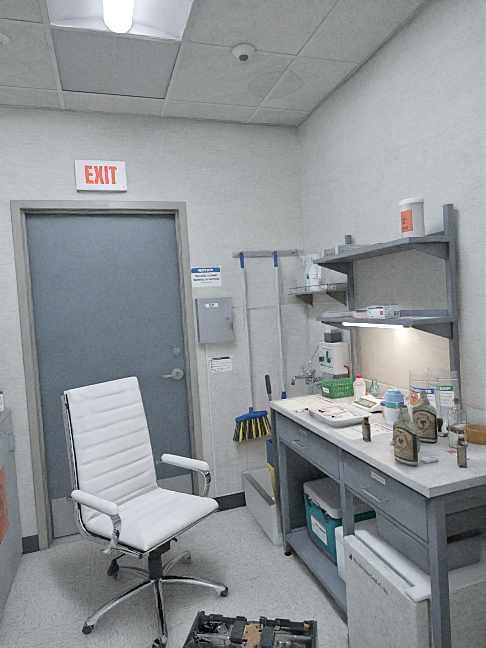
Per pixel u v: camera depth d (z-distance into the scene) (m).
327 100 2.806
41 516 2.737
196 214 3.023
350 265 2.614
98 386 2.313
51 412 2.836
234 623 1.811
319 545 2.333
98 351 2.920
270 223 3.196
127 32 2.019
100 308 2.919
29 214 2.774
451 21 1.822
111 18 1.914
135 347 2.996
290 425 2.308
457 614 1.430
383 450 1.605
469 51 1.748
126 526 1.991
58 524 2.861
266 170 3.179
